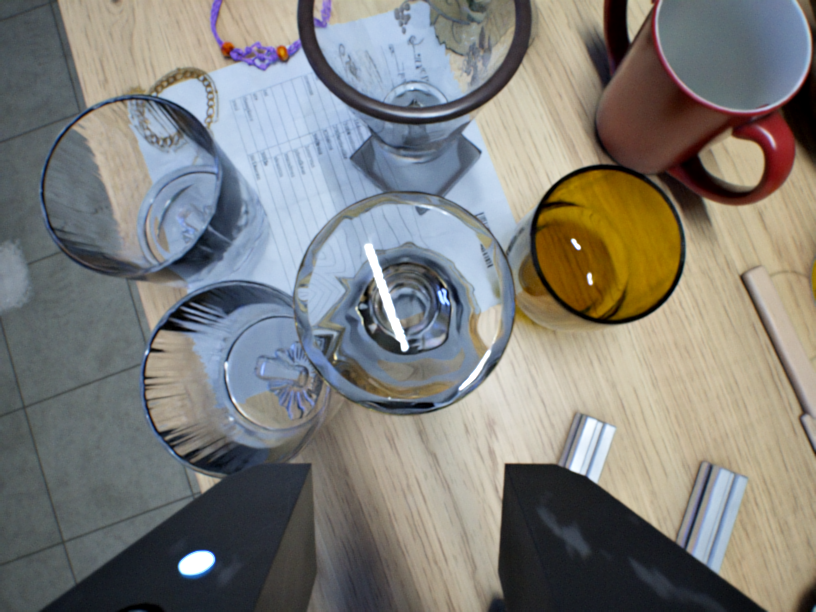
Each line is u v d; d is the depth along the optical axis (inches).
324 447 11.50
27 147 41.98
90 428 39.80
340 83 6.57
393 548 11.32
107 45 12.33
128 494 39.38
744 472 11.71
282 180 12.09
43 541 38.80
